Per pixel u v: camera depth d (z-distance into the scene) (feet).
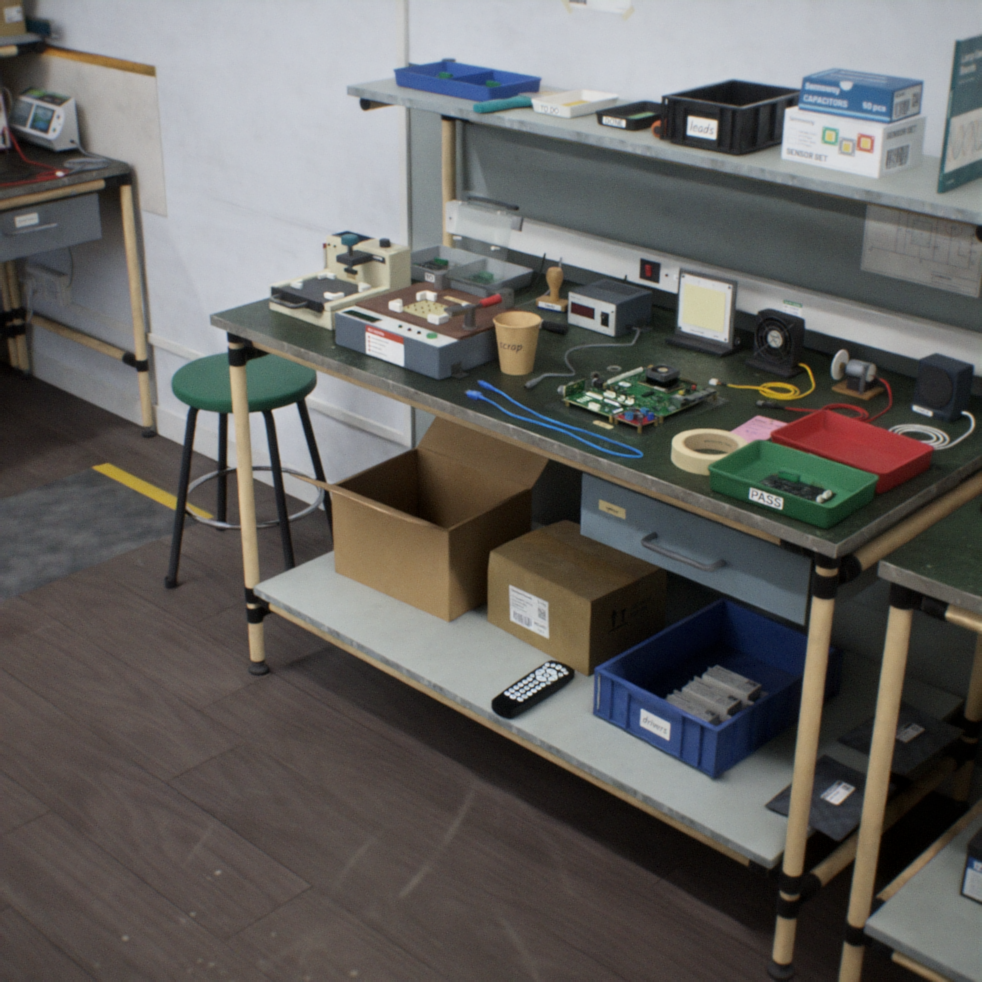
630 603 8.808
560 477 10.344
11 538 11.779
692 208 8.898
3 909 7.964
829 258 8.363
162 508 12.270
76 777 9.013
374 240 9.181
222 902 8.027
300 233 11.465
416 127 10.266
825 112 7.374
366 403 11.543
